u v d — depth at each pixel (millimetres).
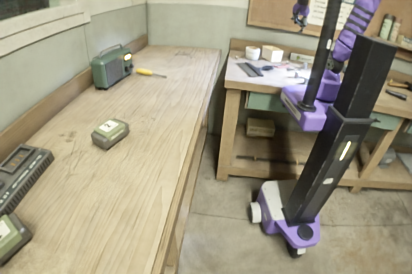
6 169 487
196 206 1541
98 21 1022
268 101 1257
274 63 1499
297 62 1589
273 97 1238
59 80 829
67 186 535
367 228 1384
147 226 471
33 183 517
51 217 451
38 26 636
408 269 1068
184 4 1555
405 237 1281
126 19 1320
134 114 845
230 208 1542
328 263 1188
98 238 430
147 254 416
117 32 1245
